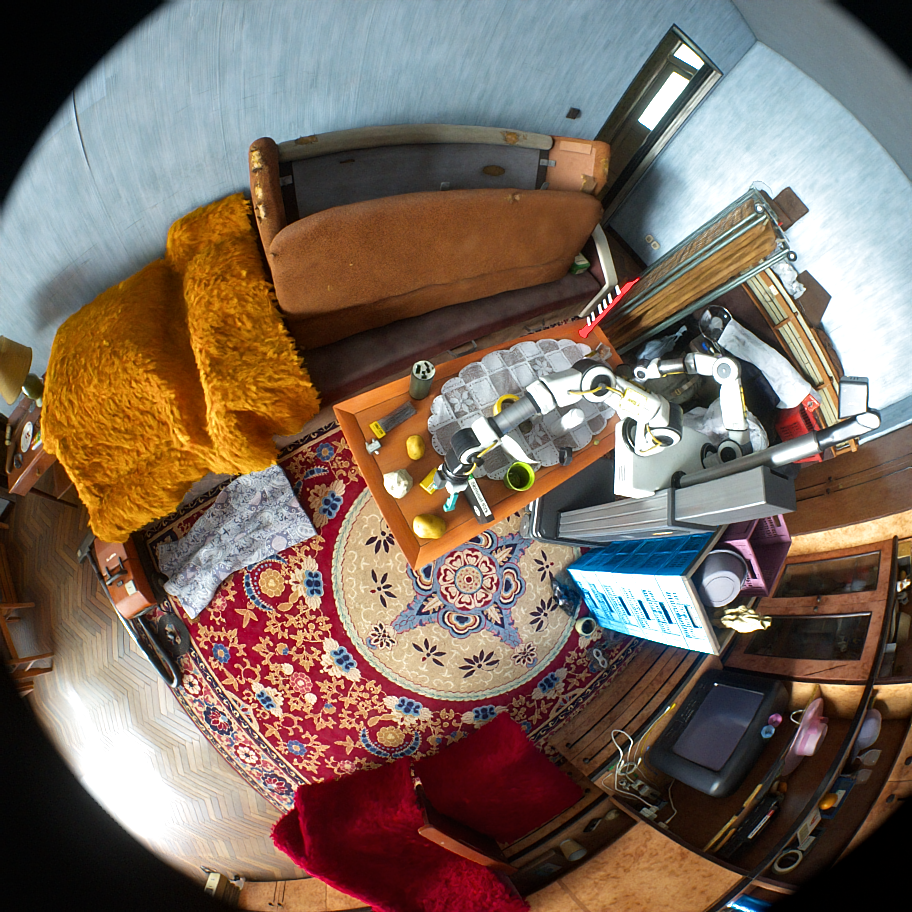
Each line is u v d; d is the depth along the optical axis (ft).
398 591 4.260
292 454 4.355
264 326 2.705
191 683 2.467
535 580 4.969
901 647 1.582
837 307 4.861
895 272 3.004
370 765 3.026
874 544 3.083
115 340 1.662
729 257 4.180
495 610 4.608
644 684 4.156
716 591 2.887
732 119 4.230
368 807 2.060
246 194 2.719
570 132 4.711
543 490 3.712
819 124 2.509
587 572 4.575
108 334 1.600
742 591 3.099
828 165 3.077
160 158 1.309
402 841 1.659
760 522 3.623
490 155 3.692
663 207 7.456
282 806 2.014
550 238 4.070
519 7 1.705
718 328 6.196
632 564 3.970
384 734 3.345
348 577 4.089
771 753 2.168
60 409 1.233
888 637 1.736
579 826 2.286
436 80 2.666
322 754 2.852
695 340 6.348
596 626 5.008
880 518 2.975
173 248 2.112
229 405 2.462
